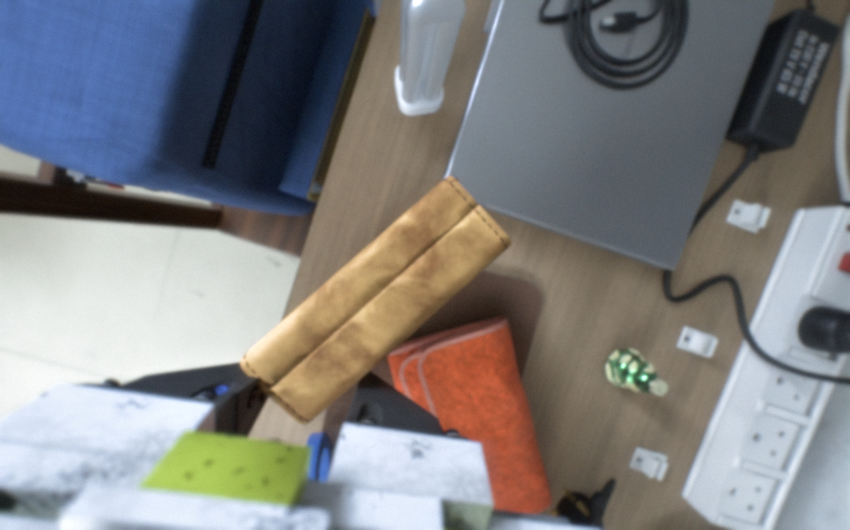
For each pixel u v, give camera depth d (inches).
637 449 13.95
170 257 39.65
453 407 12.20
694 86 11.92
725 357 14.00
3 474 2.85
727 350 13.98
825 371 13.01
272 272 40.80
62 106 7.54
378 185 12.15
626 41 11.57
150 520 2.40
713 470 13.42
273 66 11.52
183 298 40.20
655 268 13.36
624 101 11.76
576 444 13.78
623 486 14.15
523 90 11.43
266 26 10.37
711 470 13.49
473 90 11.32
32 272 38.52
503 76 11.33
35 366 39.48
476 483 3.70
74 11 7.36
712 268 13.57
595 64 11.45
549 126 11.61
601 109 11.71
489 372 12.07
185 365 40.94
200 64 8.18
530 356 13.26
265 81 11.35
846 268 12.15
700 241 13.42
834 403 14.86
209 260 40.05
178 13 7.56
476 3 11.86
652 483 14.25
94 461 3.09
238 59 9.62
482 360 12.07
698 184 12.28
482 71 11.25
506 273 12.86
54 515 2.88
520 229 12.75
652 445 14.09
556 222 11.95
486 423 12.37
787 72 11.84
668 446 14.16
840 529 13.55
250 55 10.08
